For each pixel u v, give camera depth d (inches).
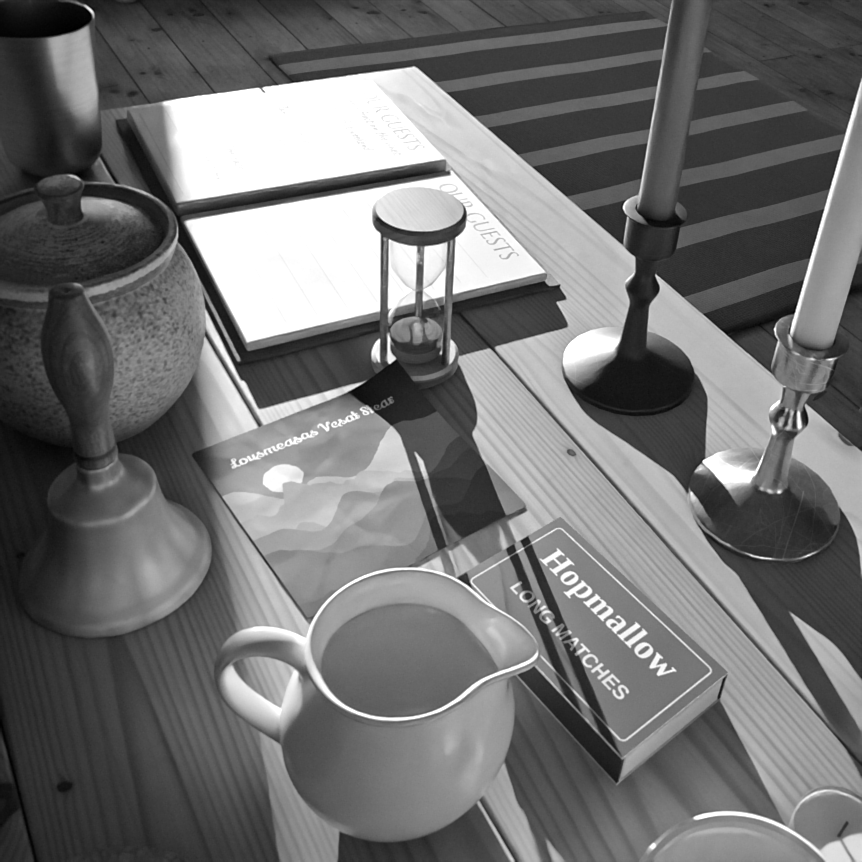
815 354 20.20
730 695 19.20
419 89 38.51
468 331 27.07
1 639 18.26
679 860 15.62
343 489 22.07
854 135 18.07
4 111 28.81
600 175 96.21
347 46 112.35
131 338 20.40
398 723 14.30
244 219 29.29
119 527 18.25
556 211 32.60
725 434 25.07
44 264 19.85
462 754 15.07
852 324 81.97
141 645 18.51
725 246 88.74
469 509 22.06
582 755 17.87
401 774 14.67
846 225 18.85
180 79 101.73
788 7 142.55
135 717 17.41
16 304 19.44
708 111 110.84
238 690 15.68
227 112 34.00
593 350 26.34
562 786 17.37
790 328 20.95
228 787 16.65
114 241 20.64
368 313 26.51
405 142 33.87
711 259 86.75
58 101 28.86
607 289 29.45
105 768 16.65
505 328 27.37
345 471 22.49
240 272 27.24
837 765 18.32
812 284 19.75
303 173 31.45
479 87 108.46
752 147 105.08
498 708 15.69
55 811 16.02
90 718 17.29
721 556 21.92
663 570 21.41
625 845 16.70
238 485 21.79
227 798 16.51
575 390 25.54
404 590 16.46
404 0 126.50
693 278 84.05
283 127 33.65
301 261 27.99
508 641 15.93
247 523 21.00
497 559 20.08
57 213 20.30
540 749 17.86
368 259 28.47
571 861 16.39
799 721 18.94
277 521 21.14
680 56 21.52
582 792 17.33
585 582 19.90
